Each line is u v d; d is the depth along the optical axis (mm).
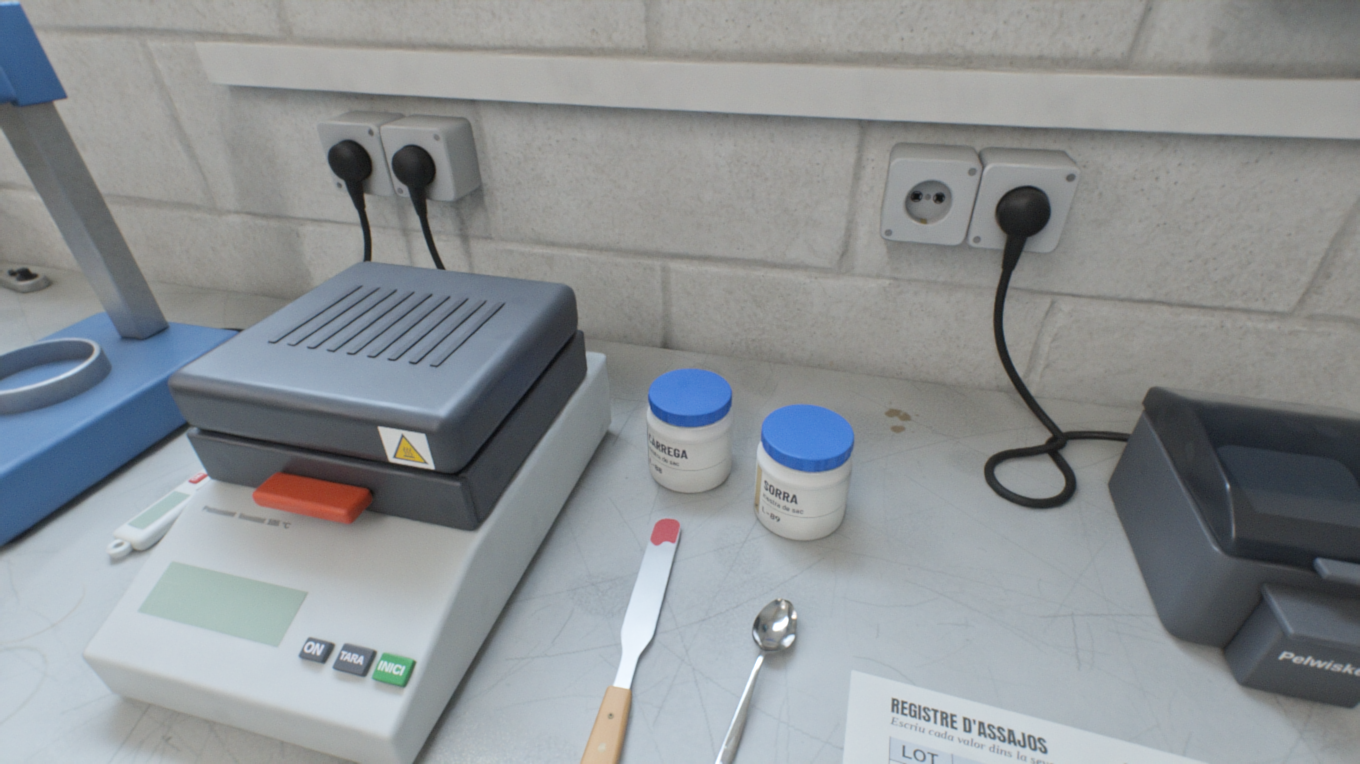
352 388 395
